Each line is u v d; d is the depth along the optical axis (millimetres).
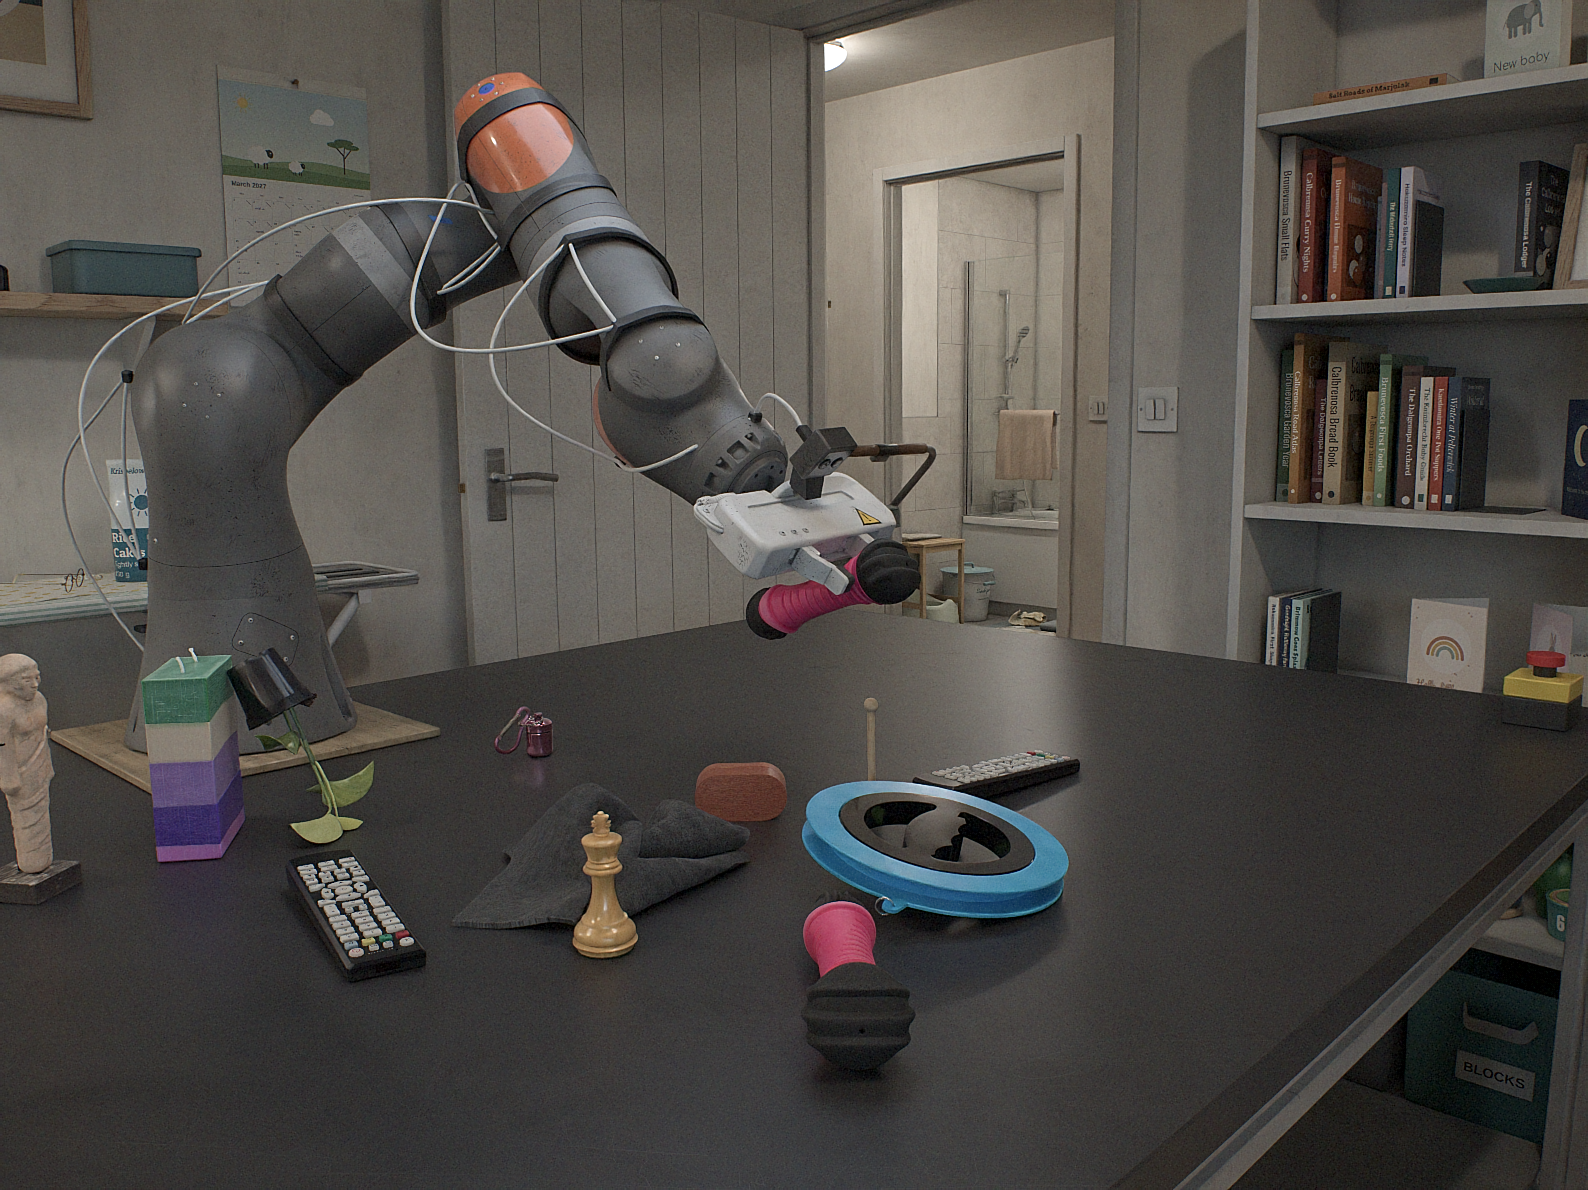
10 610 1882
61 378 2252
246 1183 592
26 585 2123
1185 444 2447
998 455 7004
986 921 899
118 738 1380
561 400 2749
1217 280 2363
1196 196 2373
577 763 1311
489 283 1414
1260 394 2045
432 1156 616
